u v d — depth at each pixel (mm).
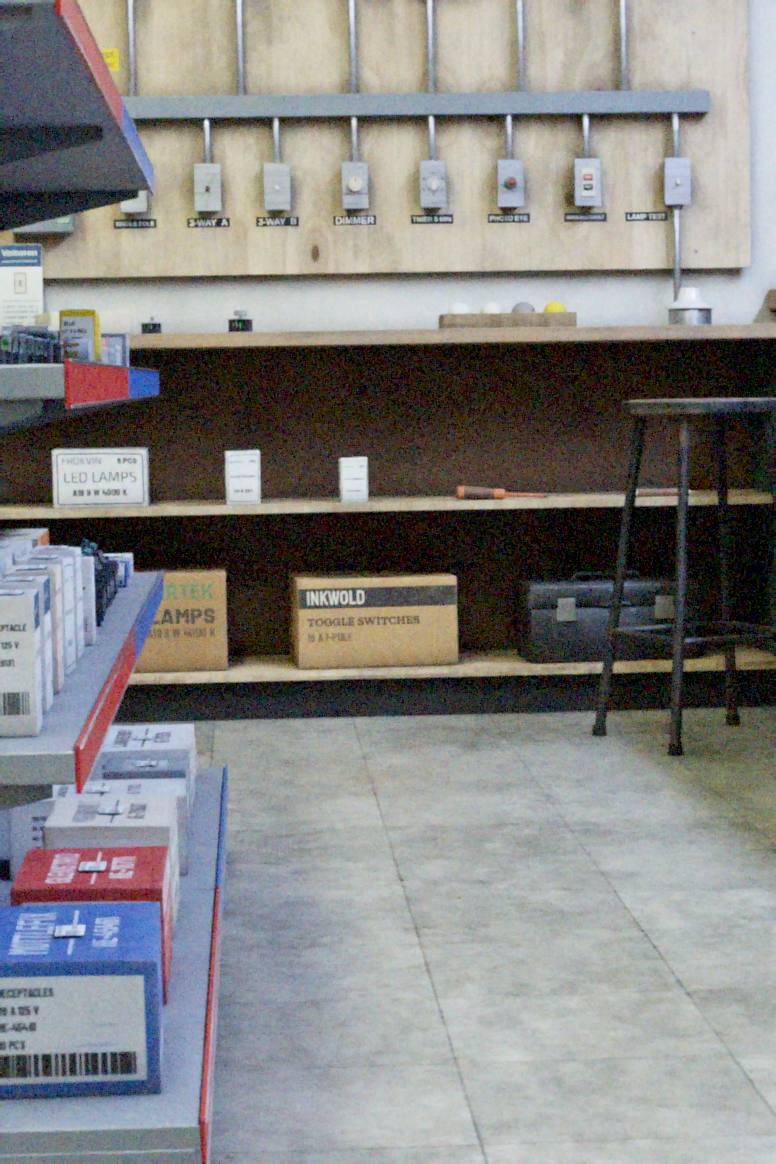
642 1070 2786
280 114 5930
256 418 6052
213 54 5956
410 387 6066
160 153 5967
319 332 5639
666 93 5975
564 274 6079
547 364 6080
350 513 6081
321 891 3802
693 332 5683
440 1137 2552
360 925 3559
